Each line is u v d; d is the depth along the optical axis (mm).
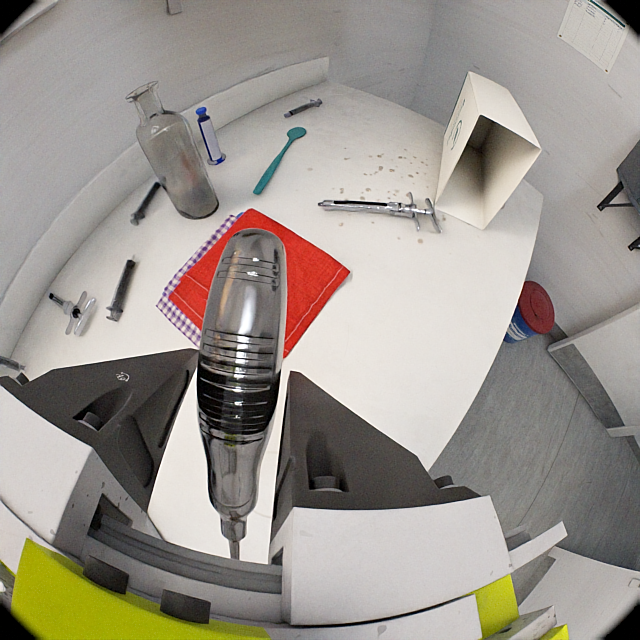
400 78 648
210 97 303
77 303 239
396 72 605
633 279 545
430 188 318
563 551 615
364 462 52
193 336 240
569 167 555
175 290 246
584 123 369
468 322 253
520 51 337
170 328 246
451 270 273
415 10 360
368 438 62
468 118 202
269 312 77
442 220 298
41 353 228
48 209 207
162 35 154
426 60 621
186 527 179
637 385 612
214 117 340
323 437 59
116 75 158
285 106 394
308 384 89
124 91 189
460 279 270
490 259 281
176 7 120
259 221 266
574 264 822
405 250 280
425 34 492
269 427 81
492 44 387
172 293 245
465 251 283
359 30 365
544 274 1016
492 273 275
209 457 76
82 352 233
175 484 194
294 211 296
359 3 279
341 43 380
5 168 103
